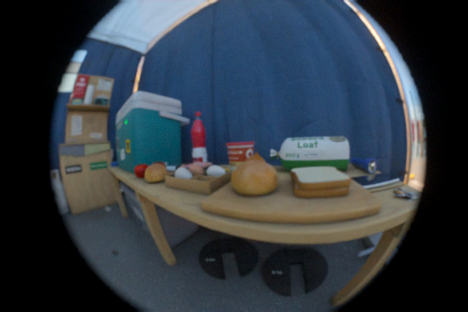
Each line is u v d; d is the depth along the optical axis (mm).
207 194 251
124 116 458
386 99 308
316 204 140
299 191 170
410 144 194
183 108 847
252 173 199
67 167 294
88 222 317
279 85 596
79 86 400
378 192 121
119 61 884
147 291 143
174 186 287
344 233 87
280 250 416
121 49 823
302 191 166
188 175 301
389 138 314
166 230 427
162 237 332
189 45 820
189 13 786
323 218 114
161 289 181
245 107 655
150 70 1103
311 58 476
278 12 481
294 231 116
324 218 113
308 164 348
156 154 515
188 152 842
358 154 435
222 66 708
